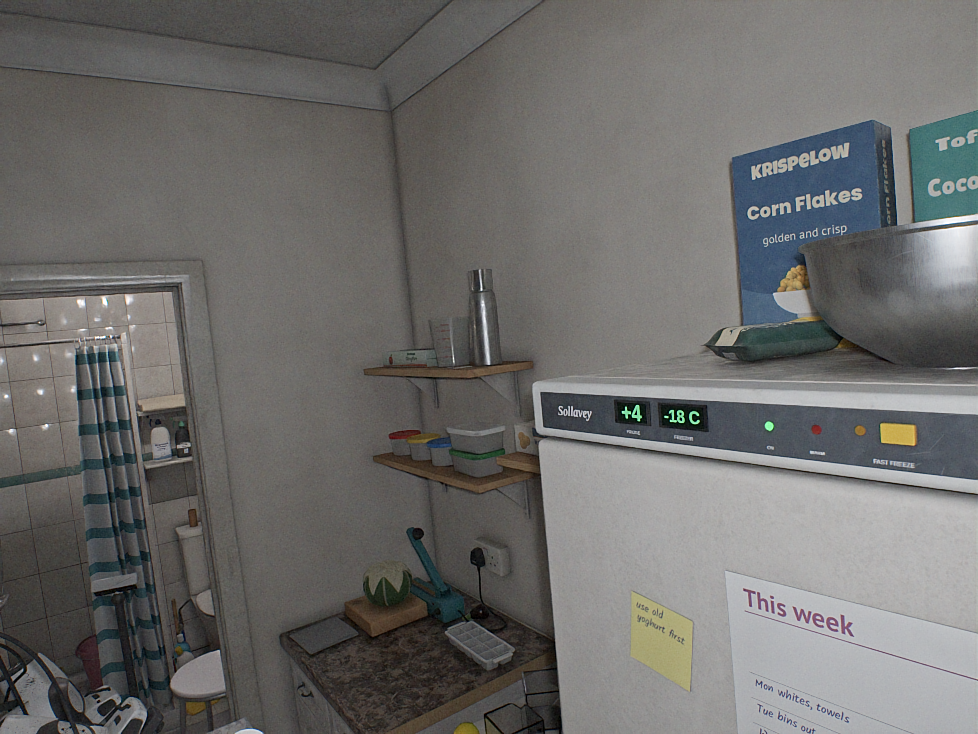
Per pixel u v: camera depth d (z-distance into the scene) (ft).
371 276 7.033
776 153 2.713
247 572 6.225
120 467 9.128
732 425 1.704
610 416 2.080
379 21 5.664
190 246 5.914
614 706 2.228
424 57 6.280
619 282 4.647
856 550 1.465
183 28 5.391
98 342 11.245
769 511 1.644
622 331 4.680
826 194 2.573
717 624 1.821
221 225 6.080
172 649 11.952
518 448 5.181
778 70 3.475
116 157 5.533
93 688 10.395
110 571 9.041
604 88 4.538
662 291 4.335
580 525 2.270
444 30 5.839
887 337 1.669
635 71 4.292
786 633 1.637
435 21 5.723
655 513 1.972
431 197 6.659
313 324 6.637
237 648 6.114
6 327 10.412
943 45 2.810
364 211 6.980
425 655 5.709
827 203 2.574
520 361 5.651
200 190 5.963
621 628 2.155
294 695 6.498
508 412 5.974
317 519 6.661
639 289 4.500
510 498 5.778
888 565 1.407
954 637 1.303
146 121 5.675
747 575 1.720
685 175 4.069
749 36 3.588
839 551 1.499
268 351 6.357
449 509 7.115
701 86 3.889
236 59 5.995
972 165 2.225
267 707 6.329
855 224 2.500
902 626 1.391
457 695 5.028
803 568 1.581
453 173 6.267
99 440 9.233
